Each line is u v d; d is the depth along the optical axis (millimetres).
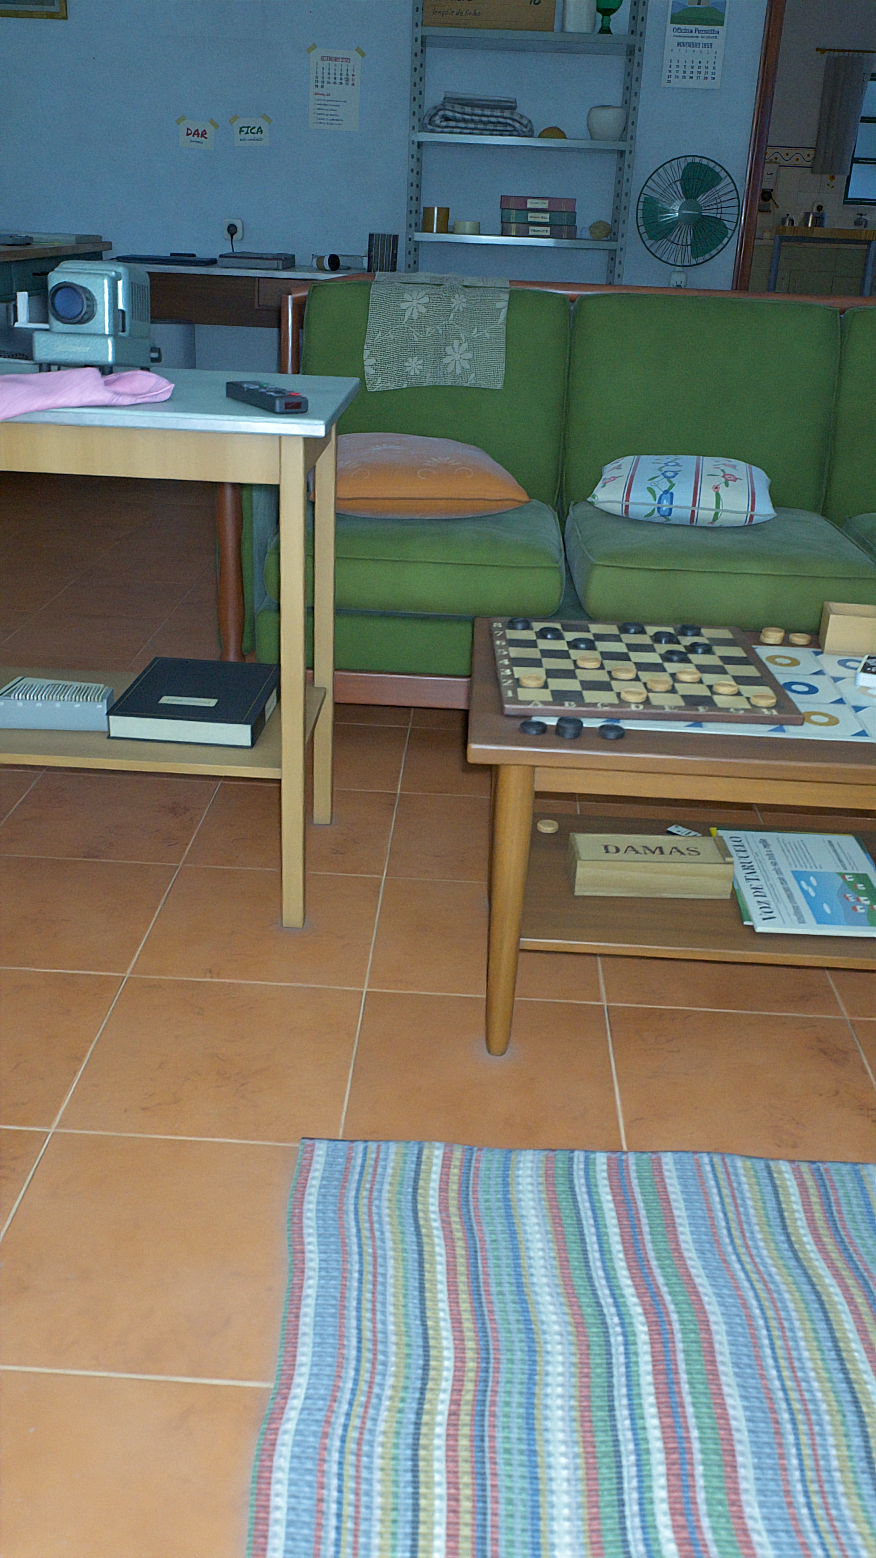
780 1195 1452
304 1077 1622
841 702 1638
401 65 5353
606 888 1735
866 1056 1713
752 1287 1327
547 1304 1296
